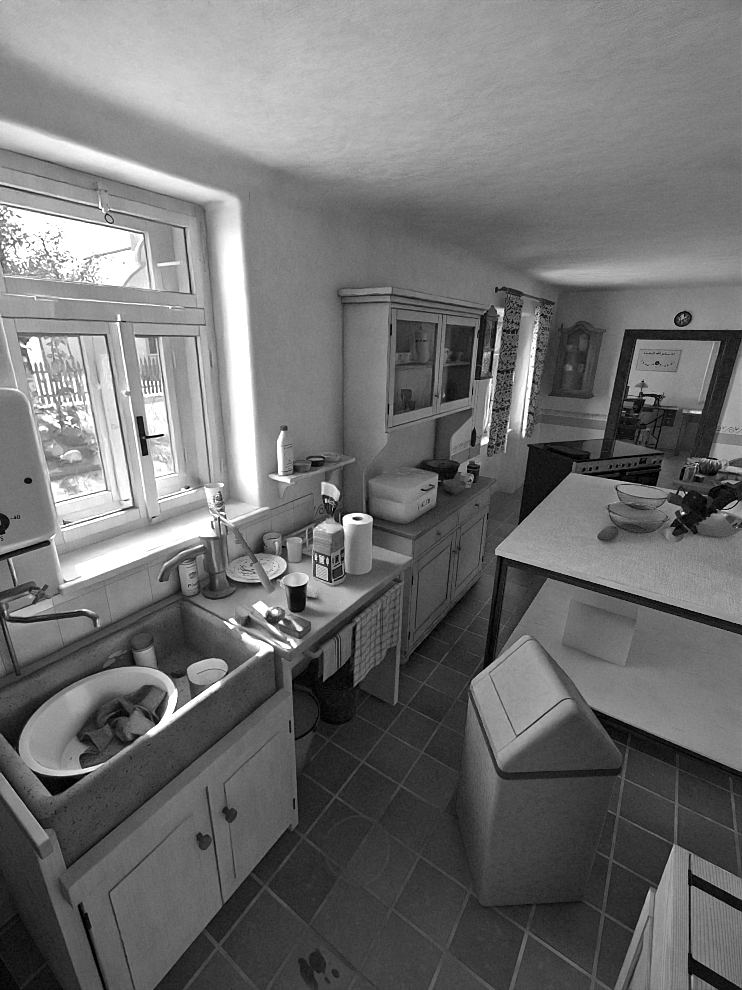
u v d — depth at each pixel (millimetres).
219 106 1195
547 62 976
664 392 7962
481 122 1252
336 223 2040
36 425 1397
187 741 1190
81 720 1330
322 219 1963
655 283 4506
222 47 949
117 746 1273
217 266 1764
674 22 847
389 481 2457
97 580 1423
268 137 1375
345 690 2090
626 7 812
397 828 1738
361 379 2237
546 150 1426
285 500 2133
